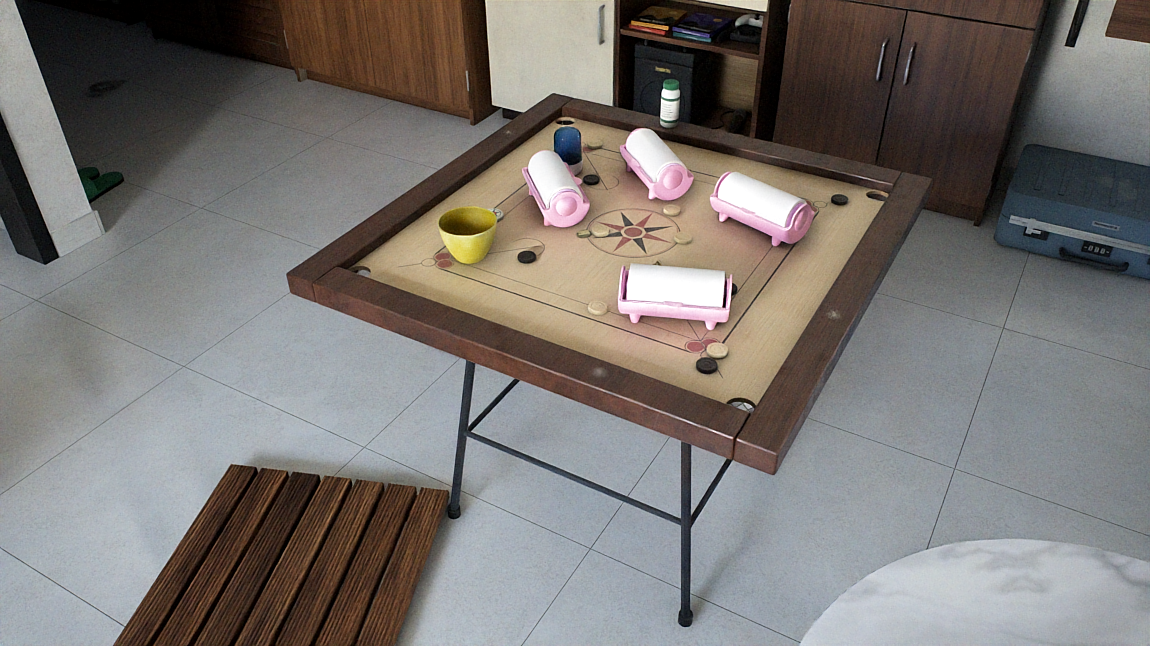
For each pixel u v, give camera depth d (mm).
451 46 3362
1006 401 2261
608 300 1509
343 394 2298
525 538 1931
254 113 3641
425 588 1832
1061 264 2743
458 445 1863
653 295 1424
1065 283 2664
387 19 3446
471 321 1430
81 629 1762
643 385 1307
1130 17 2328
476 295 1522
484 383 2328
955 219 2955
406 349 2440
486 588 1831
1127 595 934
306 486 1998
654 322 1460
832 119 2950
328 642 1690
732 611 1784
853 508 1990
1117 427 2185
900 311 2561
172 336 2492
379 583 1817
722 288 1408
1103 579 950
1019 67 2594
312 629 1714
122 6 4411
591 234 1669
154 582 1798
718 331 1440
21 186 2640
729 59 3335
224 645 1686
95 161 3320
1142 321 2517
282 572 1815
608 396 1301
